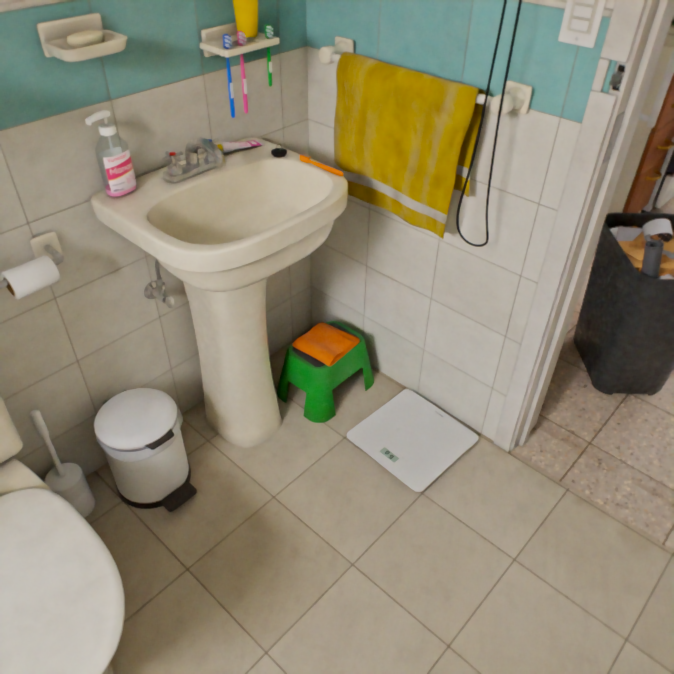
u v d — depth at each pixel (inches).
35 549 43.33
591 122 47.75
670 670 54.14
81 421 65.16
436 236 64.98
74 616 39.73
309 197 59.95
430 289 69.37
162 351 69.43
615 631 56.73
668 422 76.90
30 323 55.37
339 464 71.20
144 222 49.80
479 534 64.37
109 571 42.32
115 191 52.41
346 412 77.52
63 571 42.11
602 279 77.46
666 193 113.34
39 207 51.09
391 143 58.23
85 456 67.90
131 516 65.50
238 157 59.72
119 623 39.75
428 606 58.35
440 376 75.34
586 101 47.69
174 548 62.67
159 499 65.74
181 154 55.15
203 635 55.98
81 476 62.97
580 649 55.45
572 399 79.80
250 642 55.56
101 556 43.15
